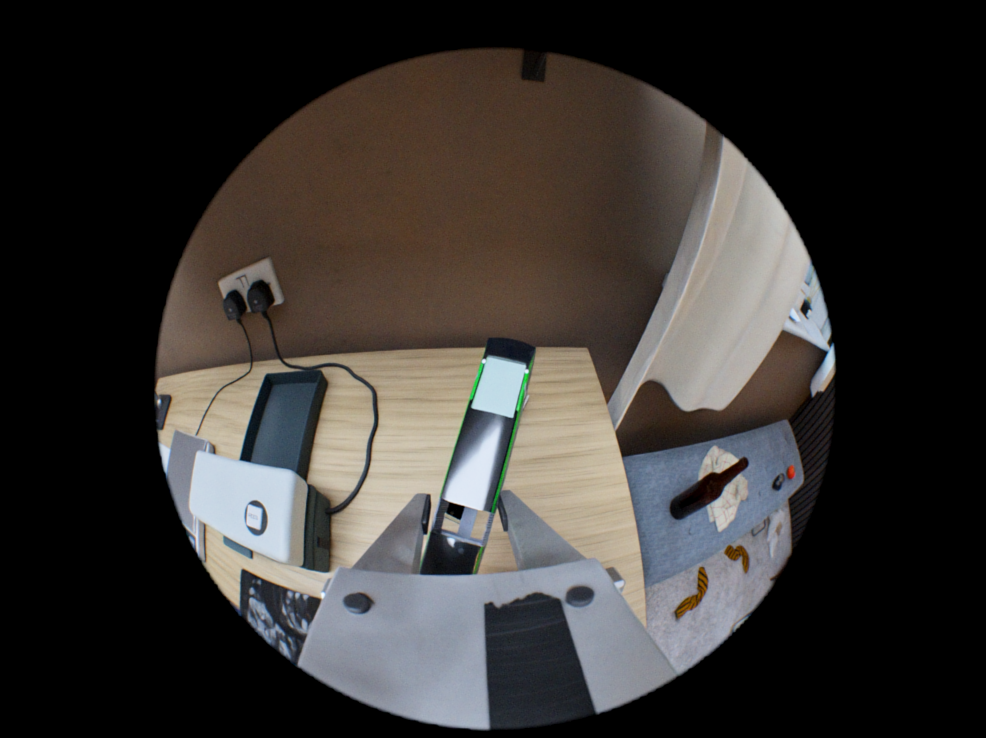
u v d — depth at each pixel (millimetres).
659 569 510
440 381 412
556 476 338
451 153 236
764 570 690
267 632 135
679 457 687
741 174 135
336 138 183
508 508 141
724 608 639
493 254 353
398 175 249
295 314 381
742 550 808
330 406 374
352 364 422
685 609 685
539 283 393
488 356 175
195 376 380
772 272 208
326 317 398
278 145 149
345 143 194
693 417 763
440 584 54
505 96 175
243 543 159
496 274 378
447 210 298
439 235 324
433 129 207
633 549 280
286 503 197
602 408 400
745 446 704
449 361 434
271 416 350
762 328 304
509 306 423
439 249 340
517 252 353
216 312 322
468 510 170
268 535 172
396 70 117
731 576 751
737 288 277
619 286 398
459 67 131
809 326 478
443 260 354
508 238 335
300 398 374
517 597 50
